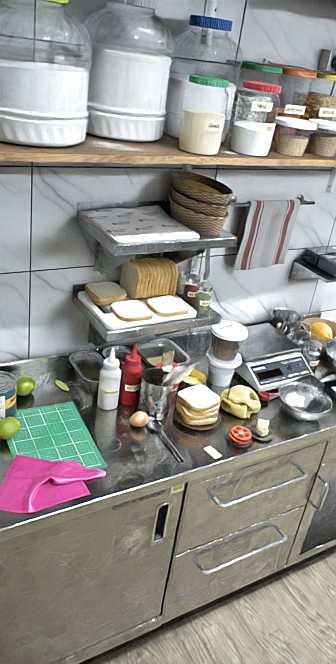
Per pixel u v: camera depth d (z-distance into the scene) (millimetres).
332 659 2009
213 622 2071
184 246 1535
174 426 1660
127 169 1626
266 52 1672
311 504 2014
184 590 1849
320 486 1983
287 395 1843
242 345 1964
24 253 1588
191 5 1492
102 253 1687
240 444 1615
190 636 2010
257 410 1771
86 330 1826
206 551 1801
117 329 1565
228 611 2119
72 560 1482
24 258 1596
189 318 1690
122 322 1574
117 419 1652
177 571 1770
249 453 1602
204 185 1643
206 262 1842
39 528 1309
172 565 1735
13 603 1444
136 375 1698
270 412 1791
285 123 1449
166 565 1725
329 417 1813
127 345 1928
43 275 1652
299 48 1723
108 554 1549
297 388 1855
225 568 1918
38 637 1568
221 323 1852
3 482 1371
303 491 1937
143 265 1689
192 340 2075
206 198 1538
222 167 1790
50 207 1562
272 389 1913
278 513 1922
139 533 1574
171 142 1427
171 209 1679
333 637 2085
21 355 1746
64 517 1335
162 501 1557
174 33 1505
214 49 1585
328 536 2228
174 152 1316
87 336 1840
